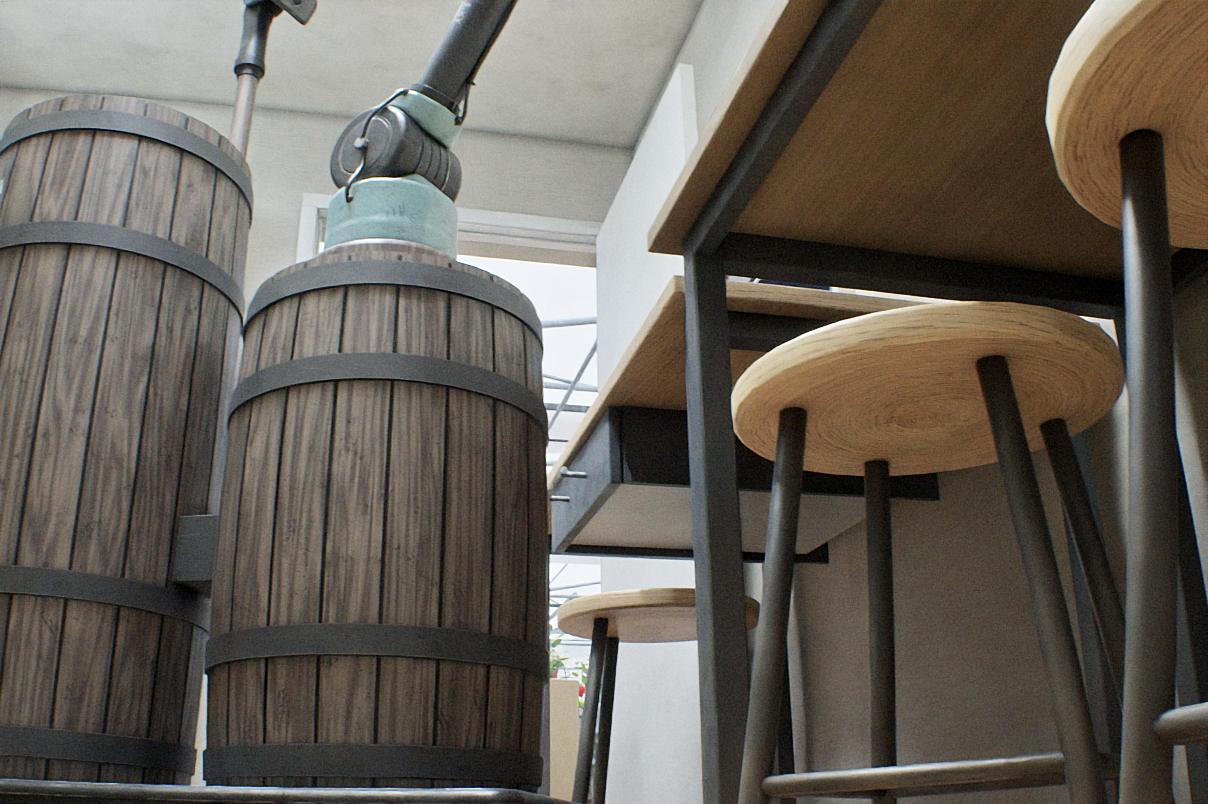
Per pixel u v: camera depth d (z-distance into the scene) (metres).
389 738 1.064
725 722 0.997
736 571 1.052
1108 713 1.265
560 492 1.920
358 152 1.402
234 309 1.484
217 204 1.466
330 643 1.083
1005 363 0.776
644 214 3.250
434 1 3.346
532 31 3.486
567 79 3.716
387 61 3.608
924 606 1.855
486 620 1.149
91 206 1.341
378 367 1.190
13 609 1.155
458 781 1.081
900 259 1.229
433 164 1.421
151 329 1.328
